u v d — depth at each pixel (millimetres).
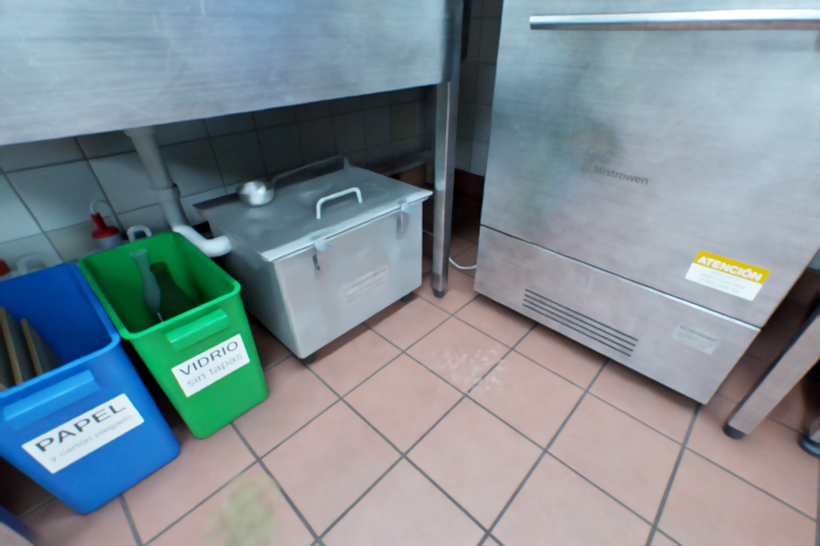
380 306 999
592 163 710
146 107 434
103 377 558
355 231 824
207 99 475
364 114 1479
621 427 774
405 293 1061
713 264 644
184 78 449
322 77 575
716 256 636
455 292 1164
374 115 1516
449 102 816
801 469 704
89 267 759
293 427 774
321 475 692
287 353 948
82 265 729
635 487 674
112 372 564
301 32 526
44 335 753
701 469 702
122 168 987
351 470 700
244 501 652
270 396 838
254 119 1182
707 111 565
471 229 1518
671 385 797
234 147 1170
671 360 774
